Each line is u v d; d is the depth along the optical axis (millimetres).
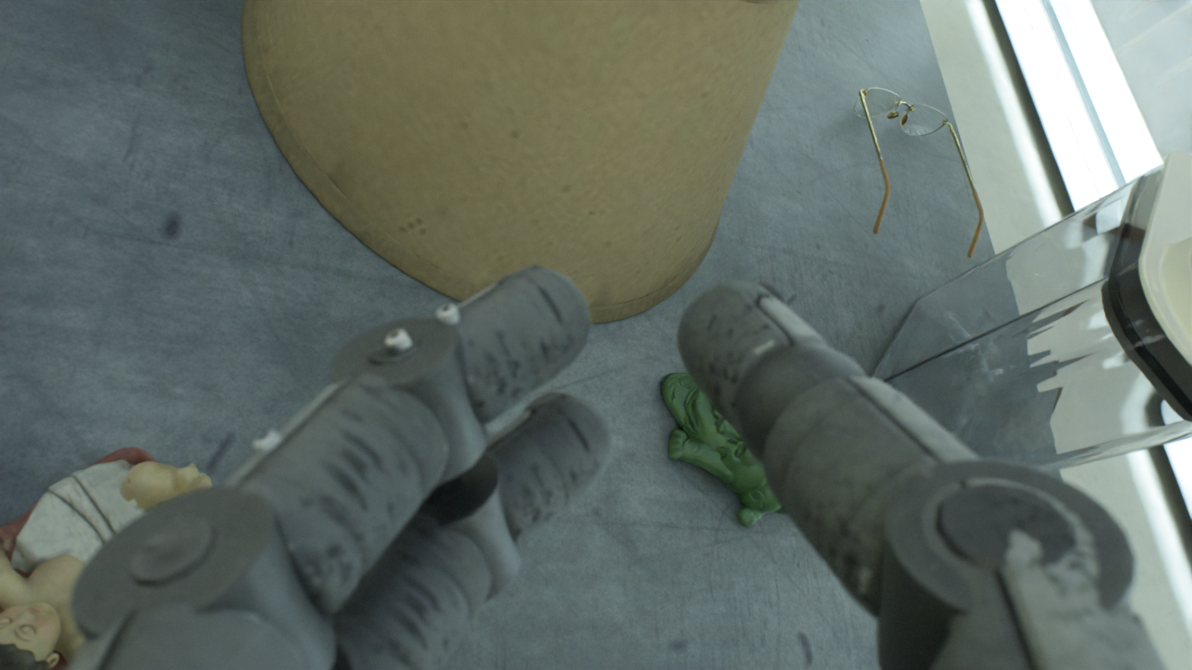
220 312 328
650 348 440
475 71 326
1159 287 355
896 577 69
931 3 1050
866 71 701
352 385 87
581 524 374
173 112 354
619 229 383
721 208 470
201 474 266
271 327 337
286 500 74
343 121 355
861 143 646
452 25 321
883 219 617
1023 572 63
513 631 336
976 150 940
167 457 296
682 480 414
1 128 314
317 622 75
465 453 97
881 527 75
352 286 363
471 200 357
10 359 284
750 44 339
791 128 603
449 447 94
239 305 333
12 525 249
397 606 91
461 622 97
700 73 334
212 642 61
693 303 118
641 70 324
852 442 82
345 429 82
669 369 441
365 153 356
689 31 317
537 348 101
